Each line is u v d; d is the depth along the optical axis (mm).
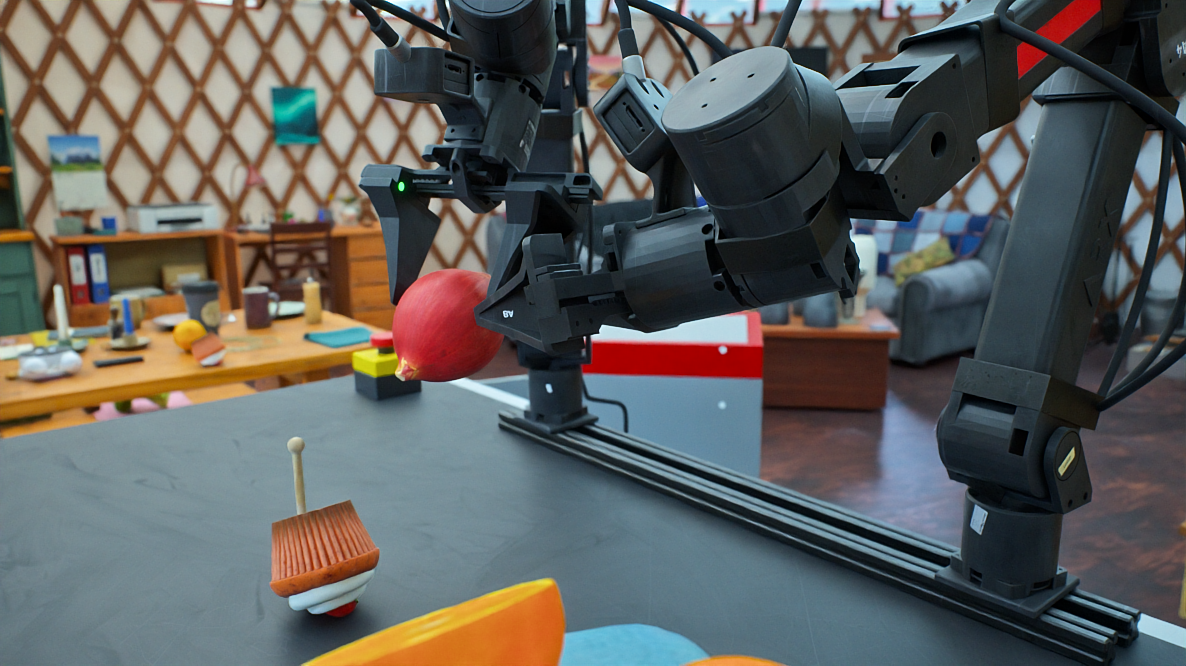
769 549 717
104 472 913
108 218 4971
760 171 375
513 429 1020
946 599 620
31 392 1873
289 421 1081
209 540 748
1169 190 5893
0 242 4041
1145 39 536
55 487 873
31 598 653
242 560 710
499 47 539
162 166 5454
